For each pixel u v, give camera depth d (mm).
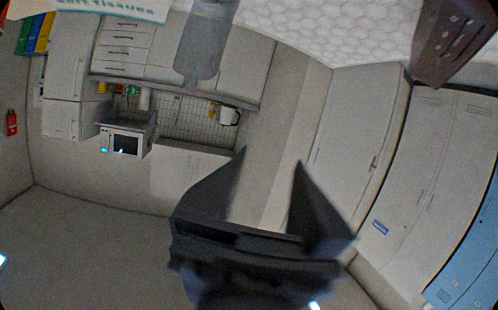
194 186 79
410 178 1055
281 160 923
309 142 936
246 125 1679
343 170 1110
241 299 56
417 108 1017
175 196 1735
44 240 811
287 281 55
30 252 579
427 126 924
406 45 159
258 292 56
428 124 914
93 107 1127
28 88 889
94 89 1064
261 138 1255
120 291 917
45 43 668
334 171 1083
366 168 1197
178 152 1590
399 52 187
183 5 243
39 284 436
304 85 810
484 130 410
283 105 994
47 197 1287
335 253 76
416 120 1032
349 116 966
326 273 54
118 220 1699
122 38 901
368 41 210
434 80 119
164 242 1702
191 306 1074
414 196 987
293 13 220
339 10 169
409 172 1073
